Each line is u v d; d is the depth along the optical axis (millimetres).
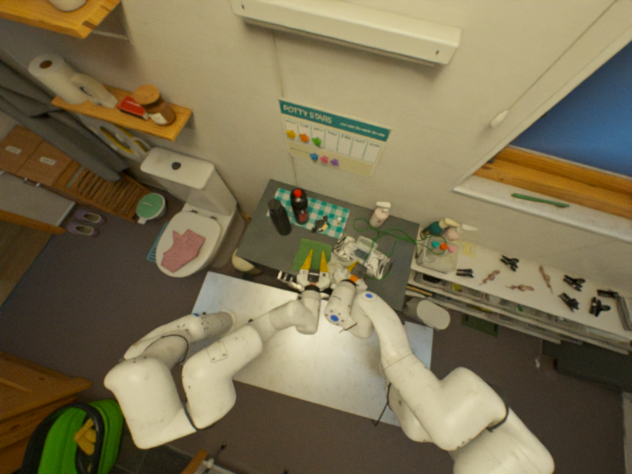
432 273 960
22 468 1140
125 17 525
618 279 891
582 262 862
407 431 517
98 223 1798
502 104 439
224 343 454
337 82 508
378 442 1415
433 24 355
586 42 325
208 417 398
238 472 1328
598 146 572
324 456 1389
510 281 954
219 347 442
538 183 674
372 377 899
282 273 1052
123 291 1672
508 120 463
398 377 423
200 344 927
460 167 622
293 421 1441
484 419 340
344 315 563
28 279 1689
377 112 546
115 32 573
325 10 362
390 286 911
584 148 589
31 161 1287
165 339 552
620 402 1494
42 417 1278
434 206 837
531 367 1555
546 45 342
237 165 1043
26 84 889
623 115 495
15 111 931
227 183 1290
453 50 350
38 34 666
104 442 1245
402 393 413
